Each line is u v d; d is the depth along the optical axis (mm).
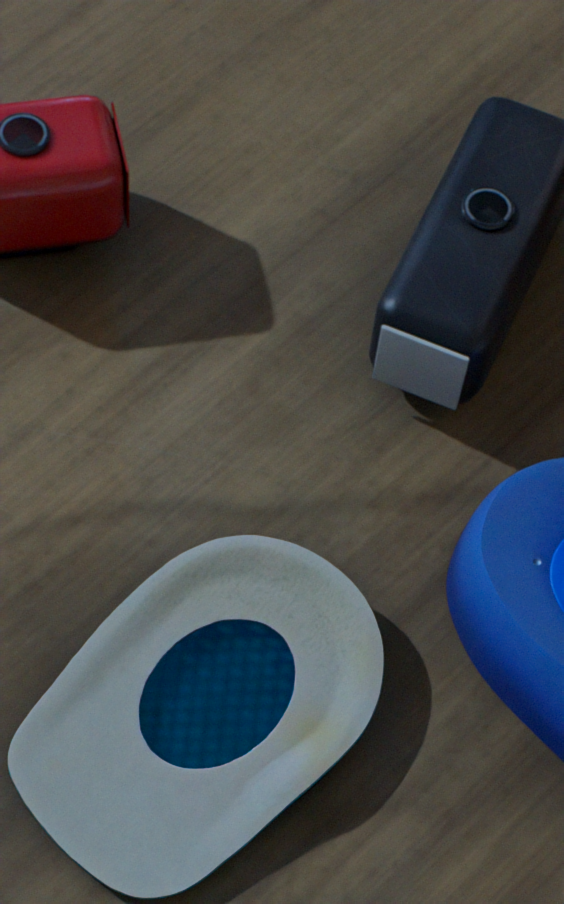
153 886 471
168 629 497
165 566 501
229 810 479
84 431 525
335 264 553
